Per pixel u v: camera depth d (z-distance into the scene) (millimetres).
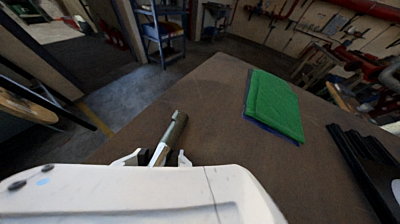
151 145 147
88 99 1009
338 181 148
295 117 210
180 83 245
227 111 212
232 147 165
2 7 1845
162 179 71
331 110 283
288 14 2532
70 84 887
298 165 158
